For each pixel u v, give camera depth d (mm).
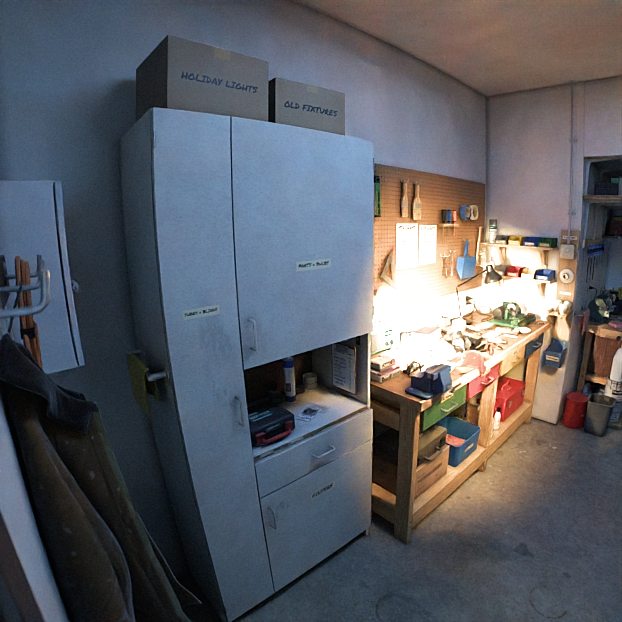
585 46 1834
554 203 2682
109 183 1171
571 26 1644
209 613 1387
